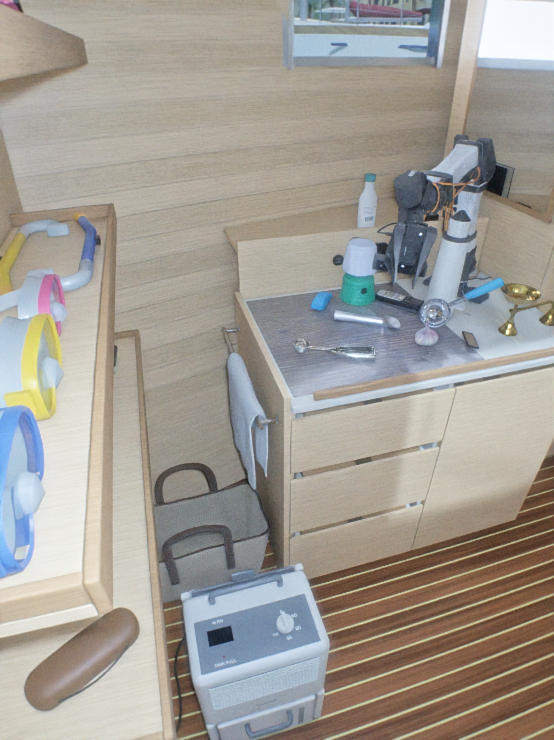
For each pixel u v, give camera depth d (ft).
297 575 3.350
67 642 1.955
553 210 4.024
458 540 5.234
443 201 3.450
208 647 2.925
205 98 4.243
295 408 3.238
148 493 2.708
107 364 1.818
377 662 4.178
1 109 3.497
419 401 3.610
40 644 2.050
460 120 5.024
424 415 3.722
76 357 1.985
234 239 4.596
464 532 5.033
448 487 4.422
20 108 3.557
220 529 4.077
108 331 2.020
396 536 4.667
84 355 1.997
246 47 4.201
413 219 3.254
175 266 4.792
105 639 1.951
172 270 4.793
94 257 2.935
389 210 5.385
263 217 5.063
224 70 4.209
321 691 3.423
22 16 1.147
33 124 3.649
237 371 3.988
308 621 3.062
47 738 1.745
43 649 2.032
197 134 4.334
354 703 3.901
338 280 4.786
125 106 3.940
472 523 4.968
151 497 2.709
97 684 1.917
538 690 3.929
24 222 3.486
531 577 4.832
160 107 4.071
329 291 4.715
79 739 1.747
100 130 3.913
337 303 4.496
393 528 4.562
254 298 4.614
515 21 3.975
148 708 1.845
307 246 4.478
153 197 4.383
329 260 4.628
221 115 4.366
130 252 4.494
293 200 5.159
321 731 3.730
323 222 5.018
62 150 3.834
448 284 4.020
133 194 4.279
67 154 3.866
